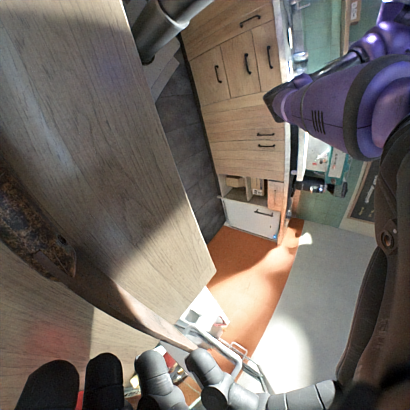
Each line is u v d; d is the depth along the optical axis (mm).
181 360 188
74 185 92
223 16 566
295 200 1756
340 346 662
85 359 107
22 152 58
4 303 54
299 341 805
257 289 1289
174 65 776
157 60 594
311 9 531
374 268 62
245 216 1775
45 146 69
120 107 104
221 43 706
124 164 124
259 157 1160
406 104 69
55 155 76
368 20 401
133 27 361
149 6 279
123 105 106
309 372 613
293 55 744
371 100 92
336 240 1411
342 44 533
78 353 100
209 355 84
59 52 53
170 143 1147
